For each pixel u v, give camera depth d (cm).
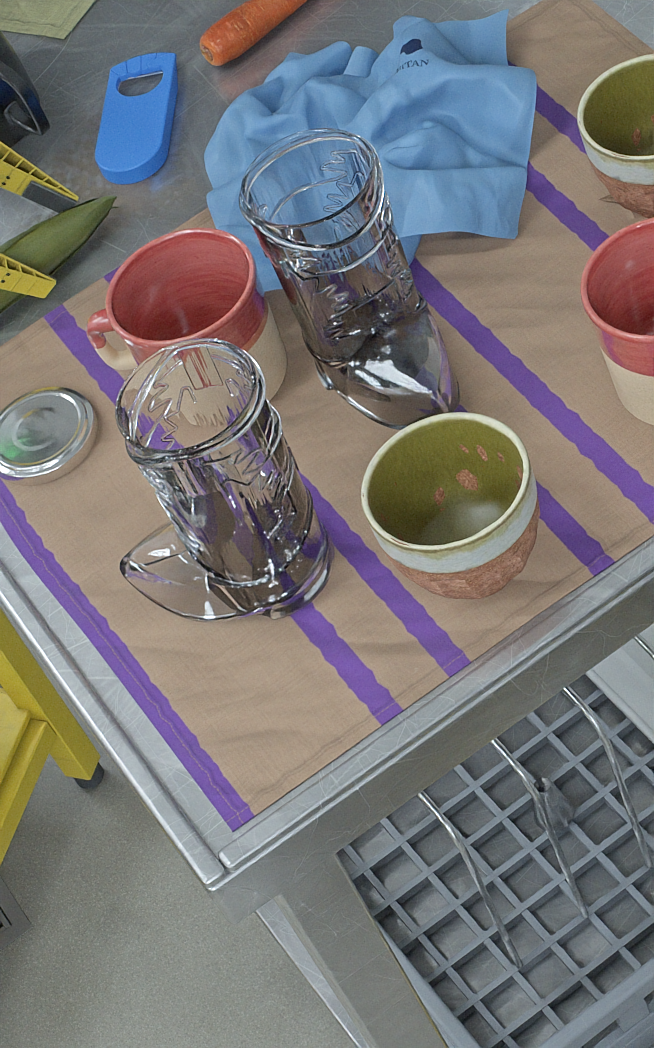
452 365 133.0
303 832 117.0
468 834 192.6
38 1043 215.6
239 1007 213.8
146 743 121.6
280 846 116.6
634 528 123.5
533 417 129.5
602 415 128.6
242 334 129.1
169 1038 213.3
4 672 215.0
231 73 152.9
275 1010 212.9
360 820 119.3
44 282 140.2
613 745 195.0
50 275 143.7
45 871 227.1
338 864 125.9
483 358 132.9
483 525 124.0
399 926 188.7
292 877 118.7
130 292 132.3
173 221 145.3
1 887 226.9
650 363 122.0
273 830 115.9
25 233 142.5
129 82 154.6
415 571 118.0
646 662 192.9
